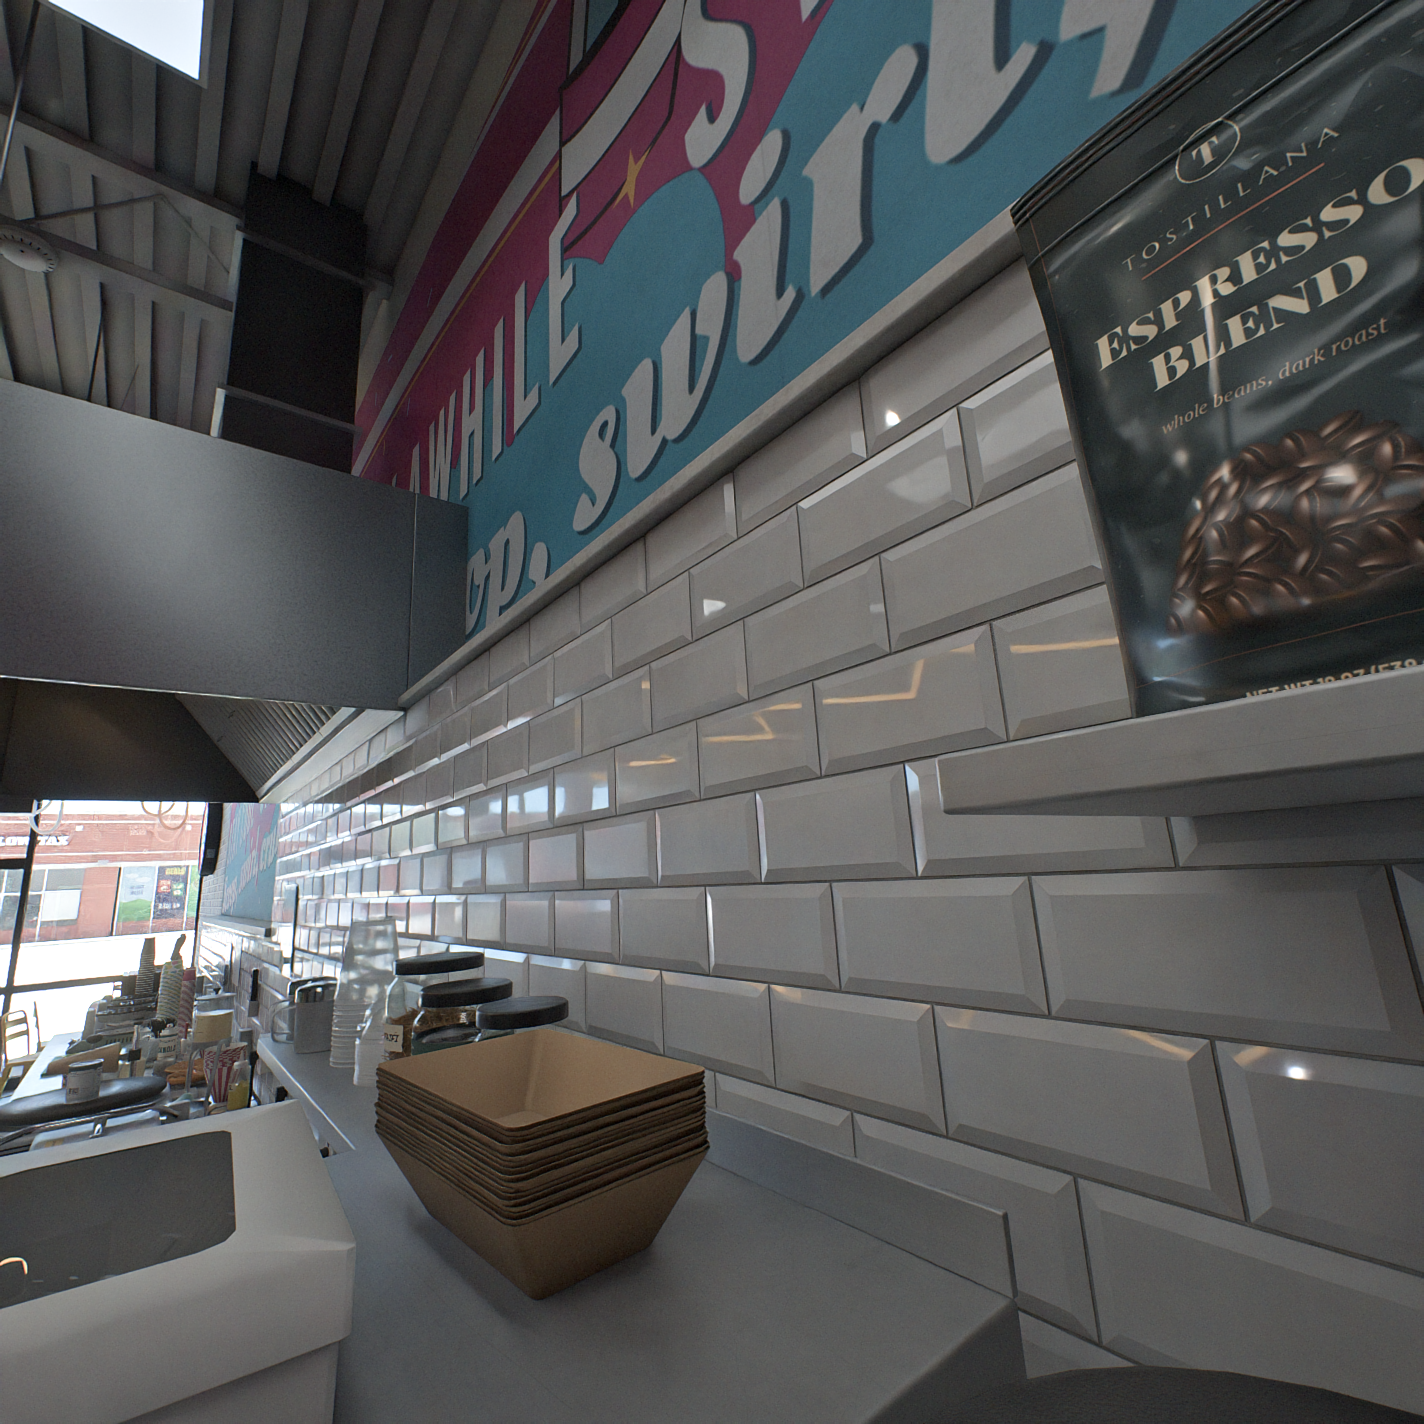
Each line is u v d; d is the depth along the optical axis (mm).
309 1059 997
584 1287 297
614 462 1097
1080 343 286
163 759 2576
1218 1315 317
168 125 2097
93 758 2455
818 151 786
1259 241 236
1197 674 234
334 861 1896
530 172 1534
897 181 689
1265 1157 309
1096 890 375
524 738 984
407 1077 396
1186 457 243
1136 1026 357
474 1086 413
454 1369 251
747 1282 294
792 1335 259
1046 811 233
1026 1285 383
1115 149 278
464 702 1198
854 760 514
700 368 932
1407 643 189
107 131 2104
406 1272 317
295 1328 200
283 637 1349
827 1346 252
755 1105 558
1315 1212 295
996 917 416
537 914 897
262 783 2557
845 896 508
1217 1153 324
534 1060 442
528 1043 448
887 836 484
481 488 1589
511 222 1603
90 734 2464
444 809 1223
